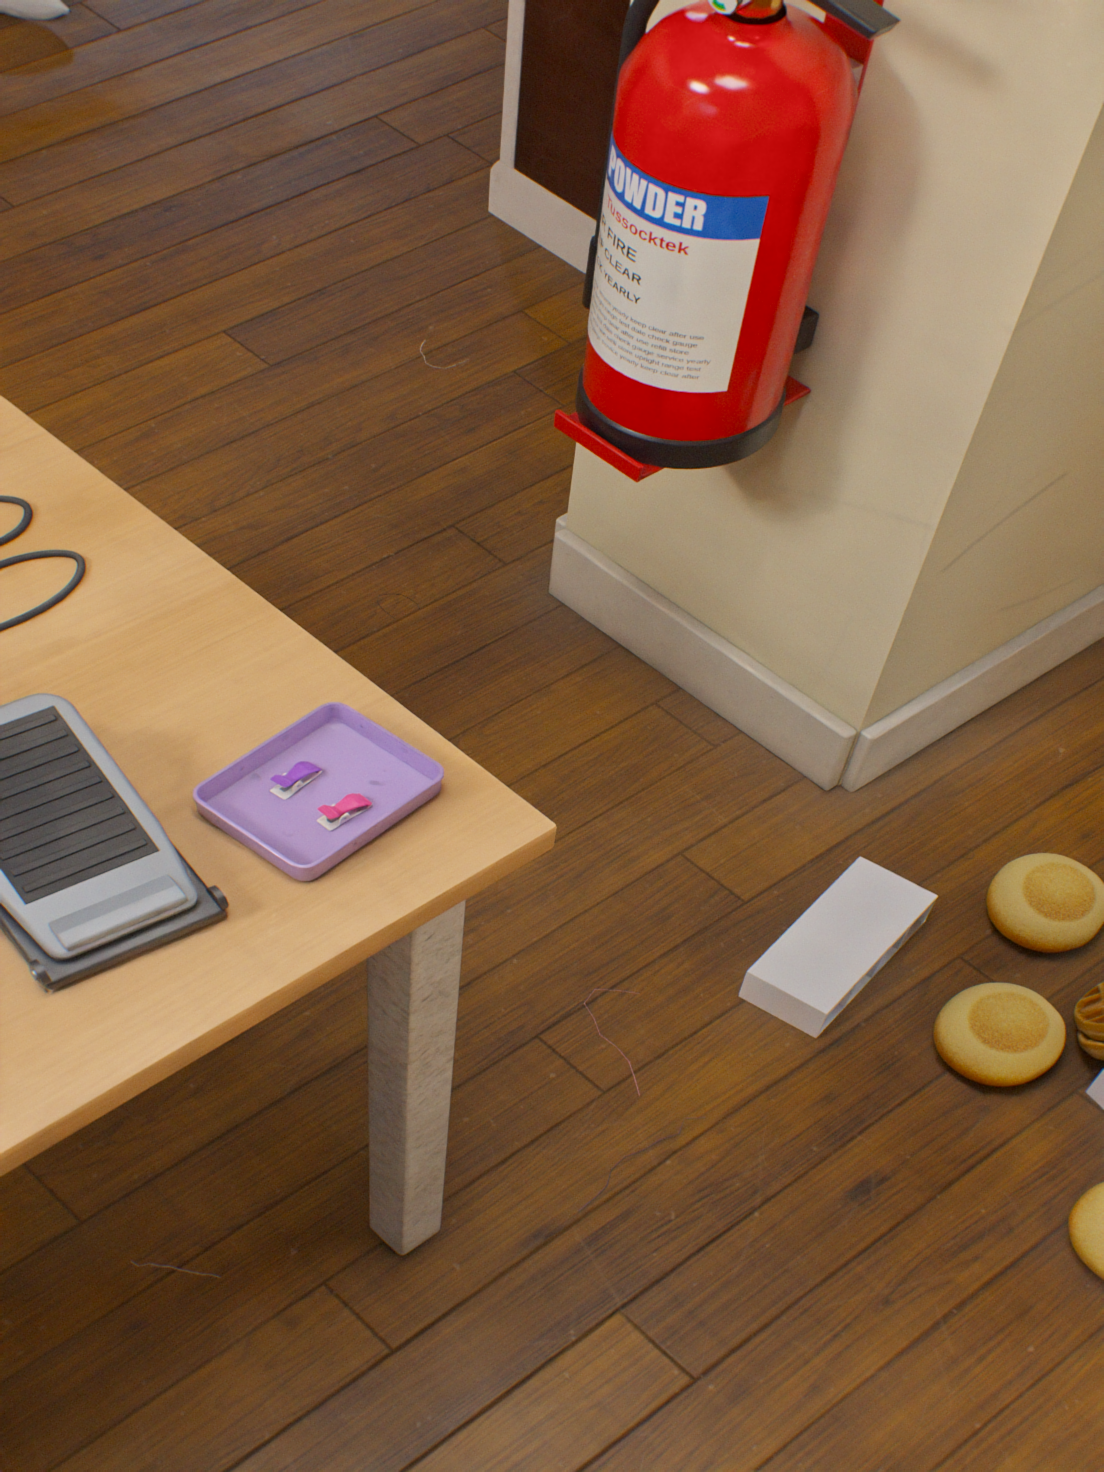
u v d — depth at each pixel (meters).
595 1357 1.673
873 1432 1.650
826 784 2.032
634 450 1.615
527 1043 1.846
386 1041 1.355
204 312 2.433
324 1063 1.823
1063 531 1.898
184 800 1.120
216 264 2.488
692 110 1.342
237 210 2.552
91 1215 1.724
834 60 1.355
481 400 2.369
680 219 1.409
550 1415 1.642
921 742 2.061
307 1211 1.736
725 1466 1.626
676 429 1.587
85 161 2.591
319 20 2.805
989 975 1.920
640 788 2.033
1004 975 1.921
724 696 2.063
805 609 1.895
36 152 2.596
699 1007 1.880
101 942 1.036
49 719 1.072
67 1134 1.017
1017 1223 1.767
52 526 1.240
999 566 1.859
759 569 1.907
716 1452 1.633
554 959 1.903
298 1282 1.697
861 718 1.944
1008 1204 1.777
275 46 2.763
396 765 1.138
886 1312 1.711
